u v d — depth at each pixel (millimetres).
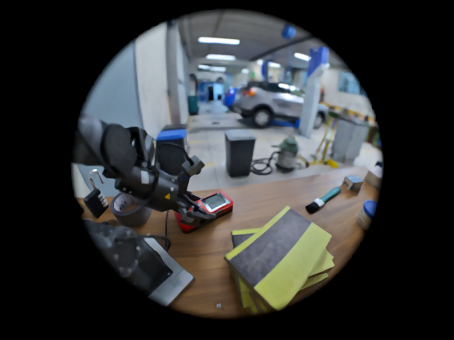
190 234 292
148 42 1255
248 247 189
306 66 7158
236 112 7112
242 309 159
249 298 155
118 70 772
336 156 2836
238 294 169
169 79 2602
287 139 2004
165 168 1932
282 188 445
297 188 444
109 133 123
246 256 176
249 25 3077
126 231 129
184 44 4401
